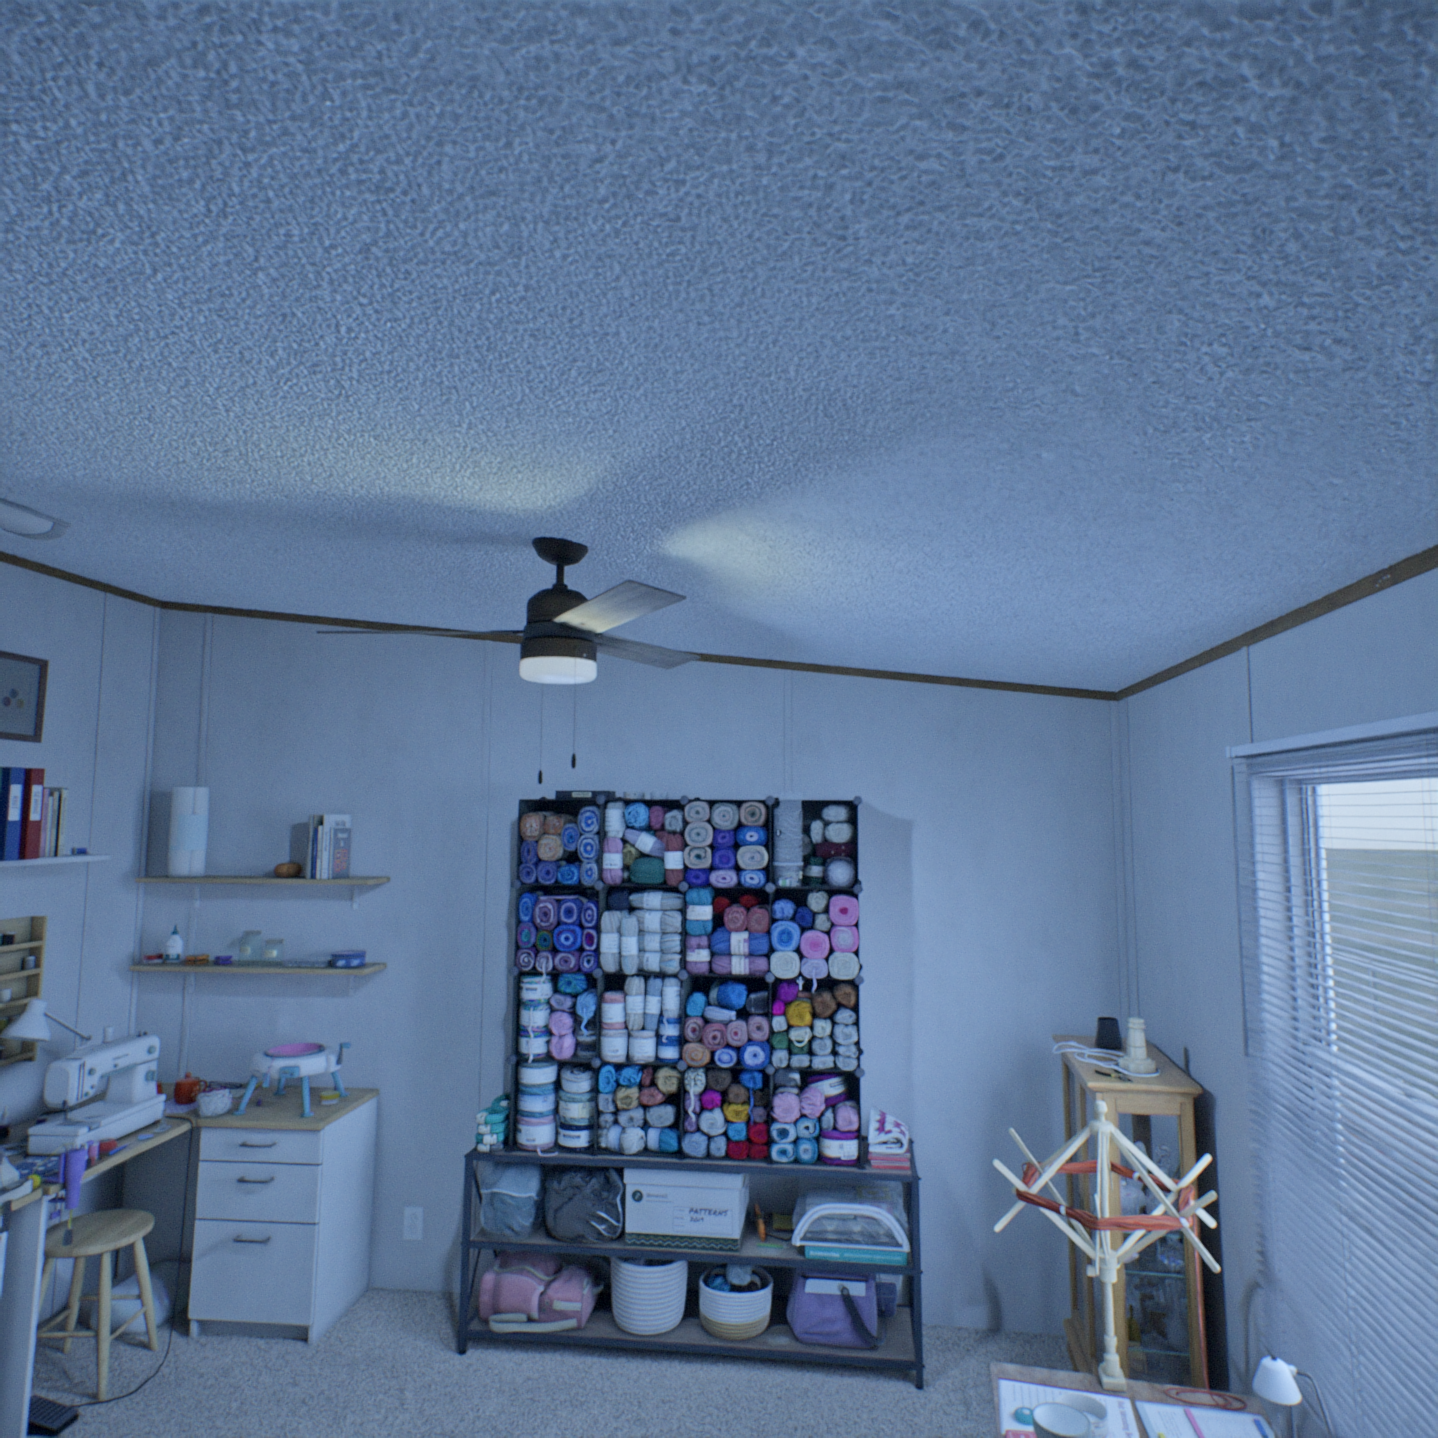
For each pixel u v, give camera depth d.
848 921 3.445
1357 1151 1.995
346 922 4.081
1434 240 0.923
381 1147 3.978
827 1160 3.399
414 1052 3.996
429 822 4.076
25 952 3.610
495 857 4.028
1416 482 1.474
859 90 0.806
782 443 1.586
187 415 1.803
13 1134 3.462
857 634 3.188
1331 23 0.698
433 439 1.776
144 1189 4.041
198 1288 3.568
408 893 4.060
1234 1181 2.694
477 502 2.150
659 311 1.200
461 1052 3.972
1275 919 2.341
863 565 2.302
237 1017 4.102
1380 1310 1.909
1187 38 0.726
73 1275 3.475
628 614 2.146
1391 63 0.729
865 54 0.765
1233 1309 2.725
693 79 0.810
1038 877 3.755
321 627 4.214
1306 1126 2.224
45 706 3.712
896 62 0.771
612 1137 3.496
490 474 1.937
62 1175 3.005
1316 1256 2.183
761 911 3.513
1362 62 0.728
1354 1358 1.992
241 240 1.165
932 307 1.128
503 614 3.608
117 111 0.953
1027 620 2.686
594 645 2.399
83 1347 3.538
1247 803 2.563
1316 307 1.043
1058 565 2.120
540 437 1.702
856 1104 3.511
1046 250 0.991
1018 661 3.348
